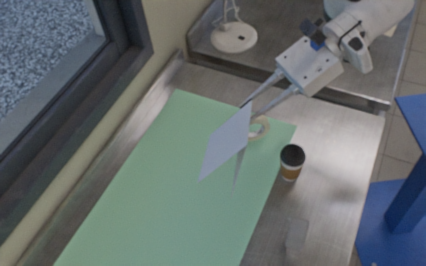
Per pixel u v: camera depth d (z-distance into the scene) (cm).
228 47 138.3
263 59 136.1
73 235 101.2
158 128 120.4
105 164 111.1
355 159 108.9
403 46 135.0
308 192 103.8
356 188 103.5
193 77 133.2
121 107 114.3
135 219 102.4
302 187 104.8
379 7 75.6
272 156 111.2
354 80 127.0
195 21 142.3
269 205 102.3
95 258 96.8
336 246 94.5
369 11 76.3
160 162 112.7
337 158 109.5
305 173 107.3
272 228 98.4
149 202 105.1
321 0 154.2
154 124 121.5
